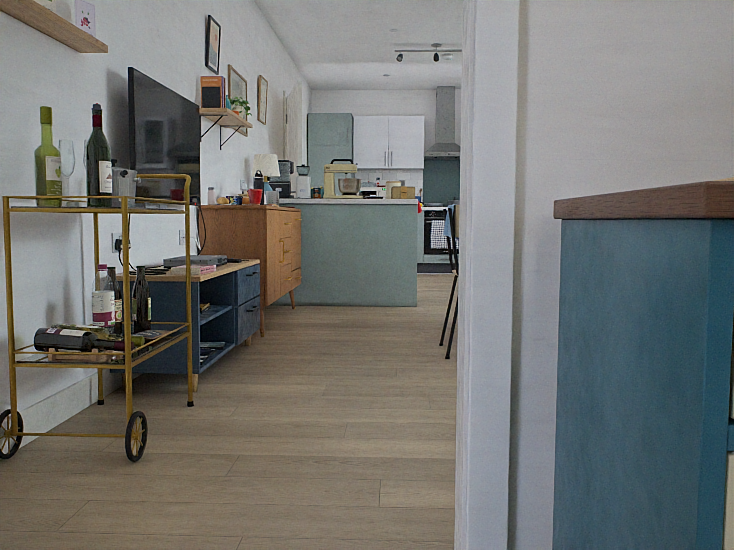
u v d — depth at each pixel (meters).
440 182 9.615
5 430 2.037
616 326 0.632
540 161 0.865
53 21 2.155
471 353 0.871
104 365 2.020
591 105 0.857
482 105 0.845
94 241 2.600
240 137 5.228
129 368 2.017
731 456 0.460
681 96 0.851
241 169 5.271
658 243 0.532
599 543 0.678
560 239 0.872
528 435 0.894
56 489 1.821
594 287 0.702
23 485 1.847
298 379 3.089
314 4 5.784
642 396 0.564
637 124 0.856
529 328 0.883
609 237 0.654
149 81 3.004
